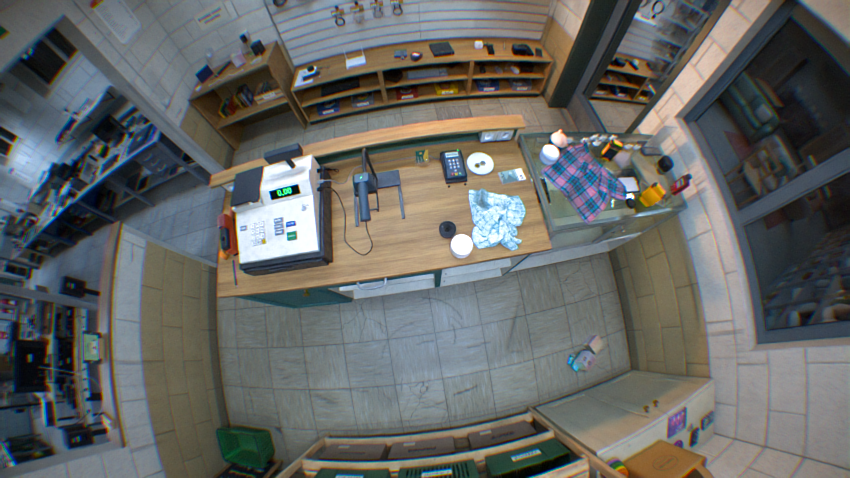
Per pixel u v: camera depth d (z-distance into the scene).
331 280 1.040
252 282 1.042
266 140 2.404
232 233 1.064
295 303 1.629
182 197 2.257
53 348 0.775
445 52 1.942
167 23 0.999
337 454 1.297
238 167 1.065
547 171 1.111
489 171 1.155
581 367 1.616
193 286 1.643
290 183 0.930
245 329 1.833
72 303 1.115
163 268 1.336
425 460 1.133
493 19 1.847
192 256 1.681
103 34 0.494
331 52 1.957
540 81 2.300
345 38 1.851
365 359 1.773
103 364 0.668
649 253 1.458
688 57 0.733
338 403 1.670
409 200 1.137
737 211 0.763
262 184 0.933
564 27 1.696
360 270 1.051
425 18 1.793
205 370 1.536
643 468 0.619
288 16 1.481
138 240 1.114
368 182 0.815
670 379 1.109
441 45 1.980
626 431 0.830
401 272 1.045
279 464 1.440
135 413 0.736
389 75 2.124
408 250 1.071
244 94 1.898
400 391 1.700
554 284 1.899
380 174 1.168
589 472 0.798
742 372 0.623
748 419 0.494
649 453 0.695
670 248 1.251
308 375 1.732
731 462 0.423
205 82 1.578
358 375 1.737
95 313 1.806
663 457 0.611
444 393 1.690
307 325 1.848
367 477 1.016
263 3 1.294
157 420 0.882
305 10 1.481
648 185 1.072
